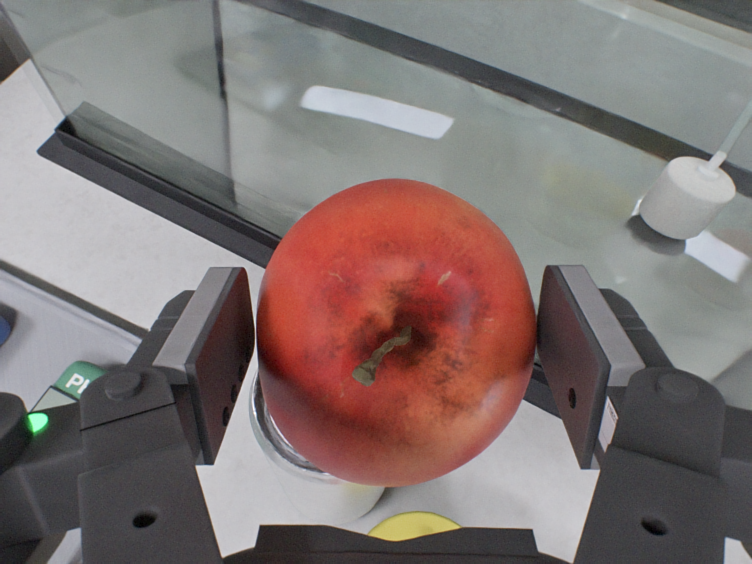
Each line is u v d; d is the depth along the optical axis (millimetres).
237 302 122
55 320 359
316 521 311
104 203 399
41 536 90
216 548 60
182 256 384
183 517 63
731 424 88
